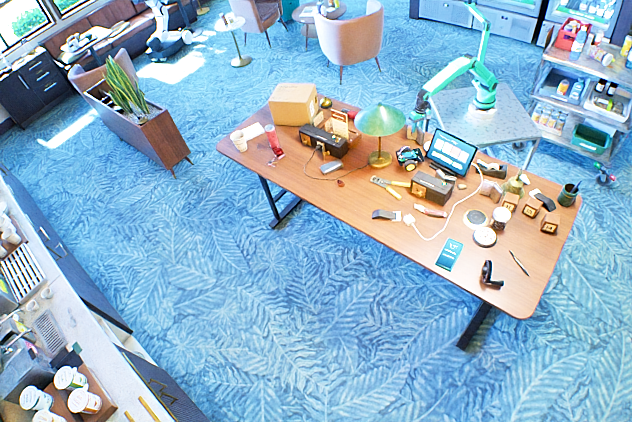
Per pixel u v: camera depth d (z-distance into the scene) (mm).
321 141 2027
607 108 2339
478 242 1563
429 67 4005
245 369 2279
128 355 1811
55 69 4705
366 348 2245
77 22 4852
